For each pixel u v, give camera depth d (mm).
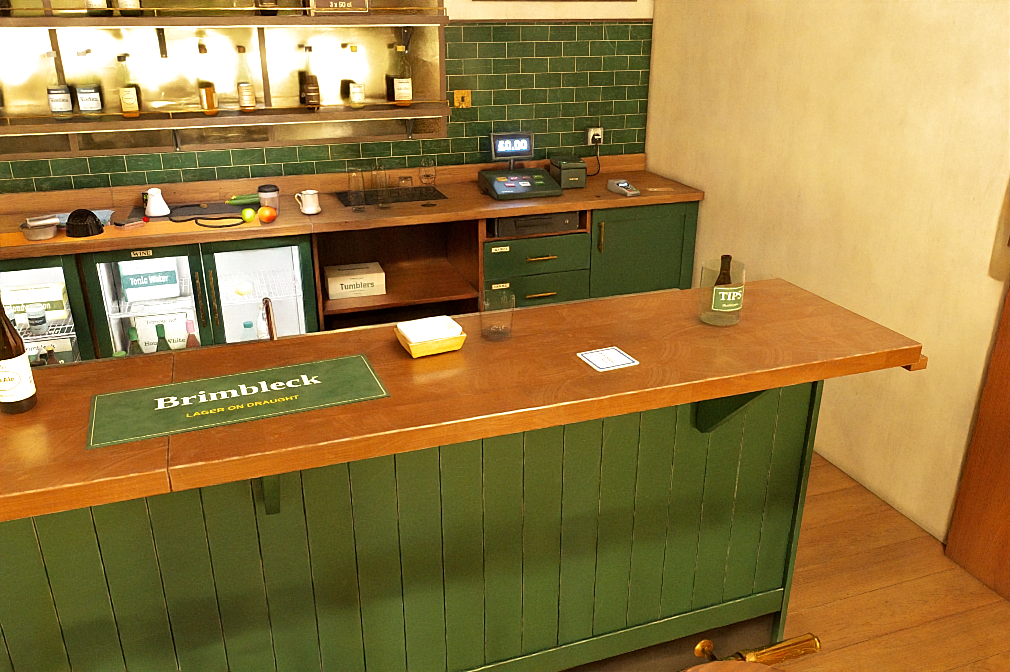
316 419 1401
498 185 3865
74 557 1570
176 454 1292
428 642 1939
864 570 2718
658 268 4103
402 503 1777
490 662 2027
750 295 1999
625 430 1913
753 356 1652
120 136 3595
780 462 2122
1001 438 2524
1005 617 2510
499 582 1947
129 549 1602
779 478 2141
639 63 4293
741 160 3673
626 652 2166
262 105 3746
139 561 1618
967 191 2586
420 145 4056
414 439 1382
